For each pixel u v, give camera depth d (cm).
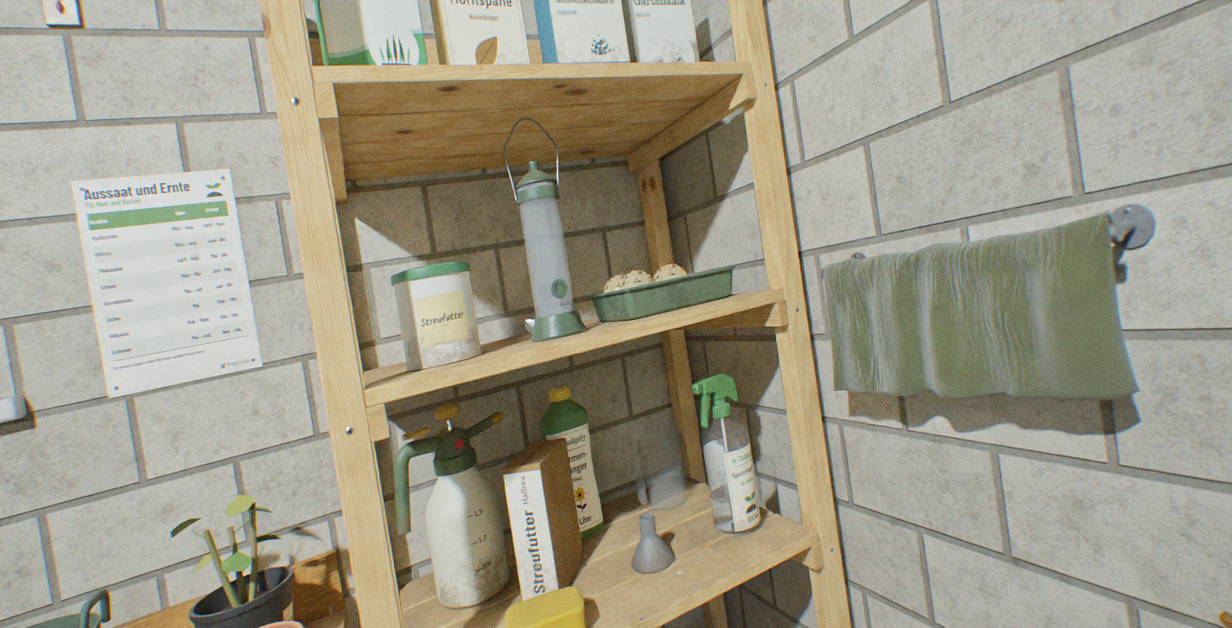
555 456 91.4
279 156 98.2
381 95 68.5
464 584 88.6
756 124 90.3
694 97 95.0
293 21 61.1
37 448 83.0
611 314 91.7
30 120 84.2
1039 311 56.3
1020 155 62.5
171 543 89.4
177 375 90.5
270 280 96.8
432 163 101.6
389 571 62.9
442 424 108.2
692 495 115.8
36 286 83.7
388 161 95.5
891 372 72.5
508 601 88.9
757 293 88.7
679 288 89.0
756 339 109.1
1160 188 52.3
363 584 61.7
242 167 95.7
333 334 61.5
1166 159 51.6
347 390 61.9
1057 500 64.3
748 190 104.8
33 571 82.3
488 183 114.1
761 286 105.5
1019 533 68.7
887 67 75.5
